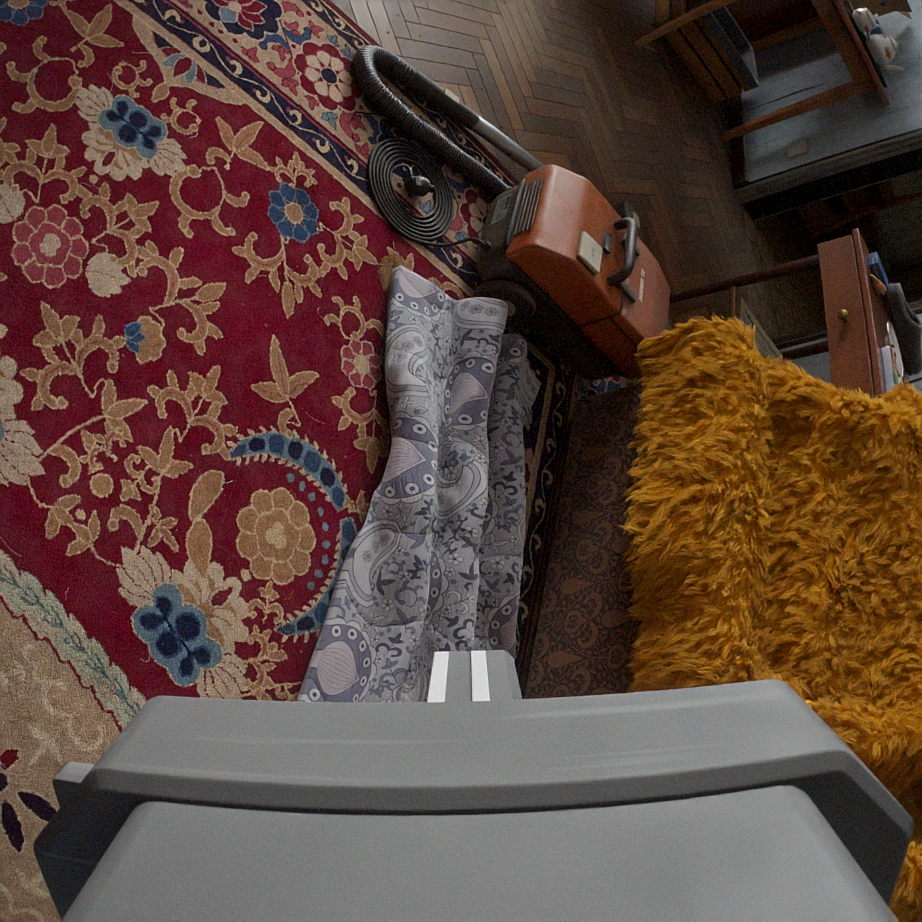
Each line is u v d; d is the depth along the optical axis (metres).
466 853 0.070
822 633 1.068
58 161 0.812
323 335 1.122
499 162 1.560
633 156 2.120
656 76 2.459
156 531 0.867
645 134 2.234
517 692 0.138
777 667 1.078
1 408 0.732
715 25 2.537
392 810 0.077
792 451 1.266
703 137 2.685
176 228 0.947
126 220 0.887
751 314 2.000
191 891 0.061
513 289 1.328
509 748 0.088
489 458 1.280
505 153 1.553
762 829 0.070
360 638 1.042
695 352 1.317
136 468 0.859
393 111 1.286
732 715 0.092
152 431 0.884
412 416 1.143
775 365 1.367
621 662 1.164
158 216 0.926
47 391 0.780
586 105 1.959
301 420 1.067
